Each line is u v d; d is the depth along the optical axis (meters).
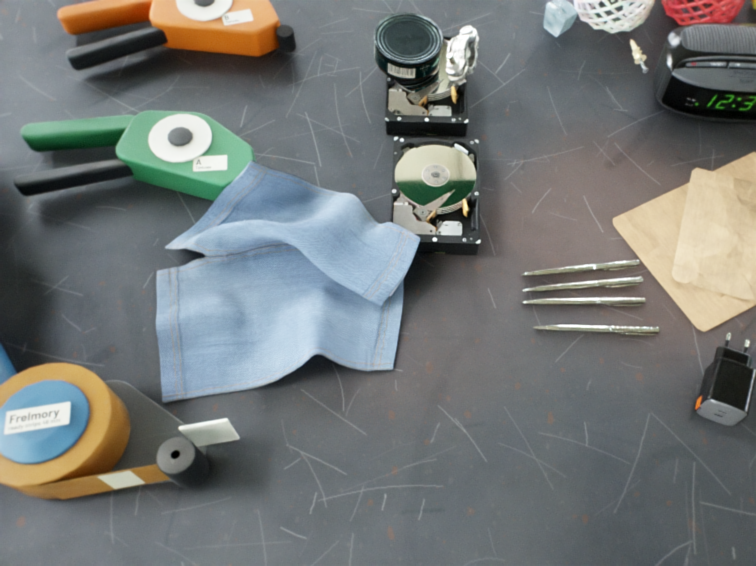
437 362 0.739
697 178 0.861
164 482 0.671
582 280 0.792
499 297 0.778
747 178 0.867
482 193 0.845
